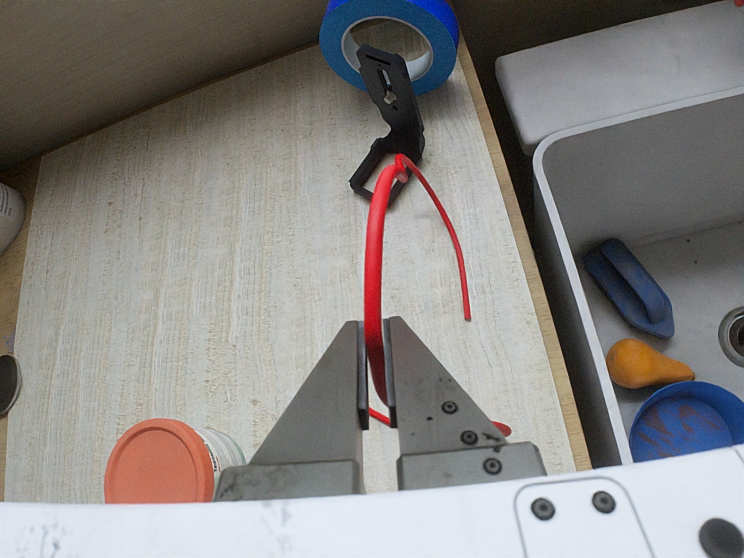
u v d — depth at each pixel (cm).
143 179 48.8
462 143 39.2
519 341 32.9
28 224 52.9
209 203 44.9
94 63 46.2
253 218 42.8
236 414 37.1
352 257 38.7
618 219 56.7
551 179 45.3
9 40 40.9
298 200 42.0
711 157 45.4
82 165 52.7
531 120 40.7
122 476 30.4
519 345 32.8
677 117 38.4
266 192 43.4
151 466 30.1
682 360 57.7
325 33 36.0
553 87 41.1
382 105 36.4
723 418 53.6
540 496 6.1
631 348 54.5
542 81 41.7
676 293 60.5
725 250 60.3
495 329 33.6
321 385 10.8
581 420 50.6
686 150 43.6
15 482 41.2
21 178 56.4
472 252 35.9
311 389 10.8
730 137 42.2
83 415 41.3
